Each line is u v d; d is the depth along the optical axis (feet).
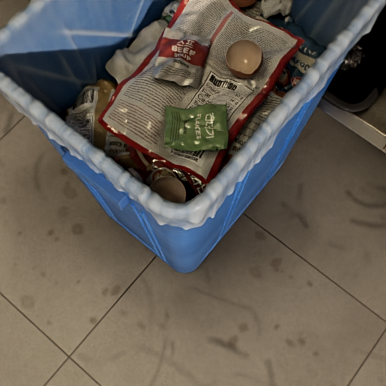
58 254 3.129
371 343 2.945
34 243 3.153
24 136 3.403
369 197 3.248
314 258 3.115
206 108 2.001
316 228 3.180
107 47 2.252
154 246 2.696
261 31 2.186
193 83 2.061
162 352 2.932
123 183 1.549
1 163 3.337
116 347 2.942
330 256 3.119
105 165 1.559
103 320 2.994
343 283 3.063
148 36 2.319
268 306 3.018
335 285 3.059
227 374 2.890
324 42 2.330
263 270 3.091
